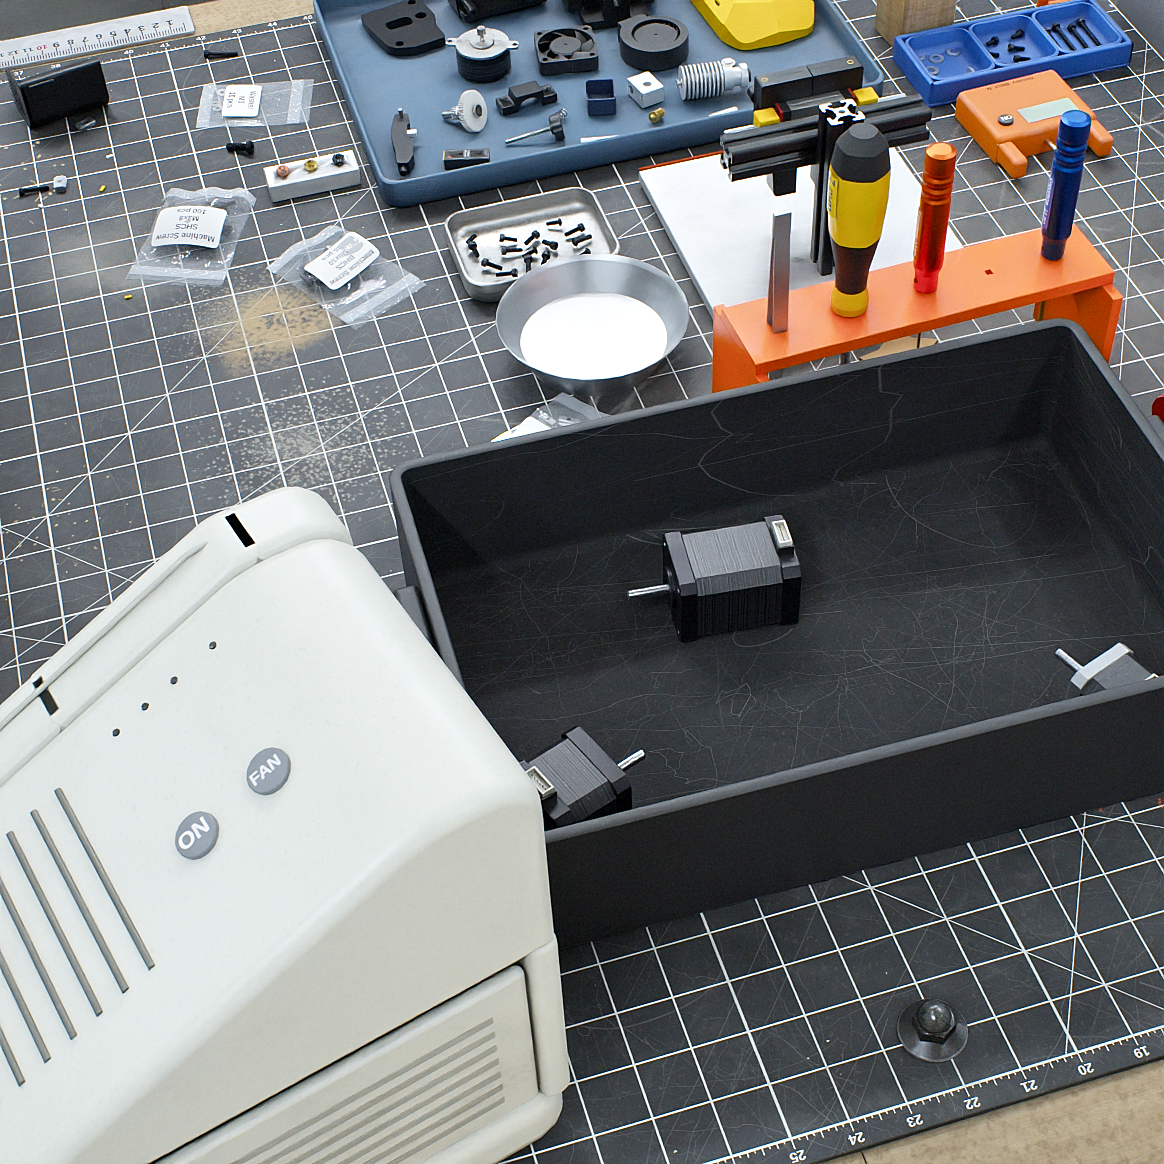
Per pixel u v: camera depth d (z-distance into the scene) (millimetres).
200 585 667
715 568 927
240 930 598
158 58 1332
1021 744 820
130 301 1156
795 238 1153
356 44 1328
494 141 1246
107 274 1174
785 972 832
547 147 1239
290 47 1335
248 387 1100
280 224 1201
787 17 1303
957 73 1274
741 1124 786
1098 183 1196
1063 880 858
